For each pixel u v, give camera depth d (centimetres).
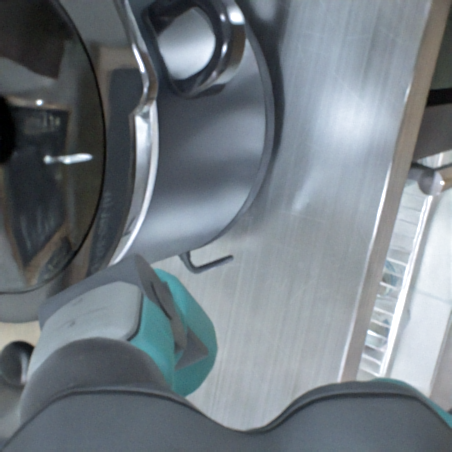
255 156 58.6
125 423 11.4
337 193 62.2
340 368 64.7
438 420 12.2
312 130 62.4
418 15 56.4
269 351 68.2
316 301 64.8
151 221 51.2
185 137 50.8
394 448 11.2
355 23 59.0
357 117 60.2
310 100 62.0
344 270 63.0
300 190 63.9
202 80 48.9
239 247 68.0
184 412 11.9
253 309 68.3
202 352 19.1
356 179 61.1
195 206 54.8
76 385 12.3
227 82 54.7
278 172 64.7
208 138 52.9
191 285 71.5
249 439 12.0
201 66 51.7
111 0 44.0
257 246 67.0
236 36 48.0
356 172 61.0
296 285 65.6
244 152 57.1
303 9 61.0
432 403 20.6
